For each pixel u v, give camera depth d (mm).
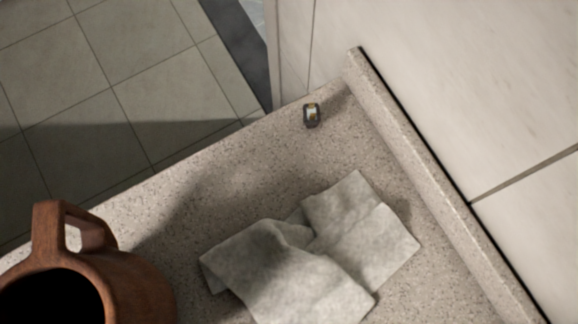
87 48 1531
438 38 374
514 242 428
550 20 263
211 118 1464
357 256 498
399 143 505
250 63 1512
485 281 481
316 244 500
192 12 1565
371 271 505
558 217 349
